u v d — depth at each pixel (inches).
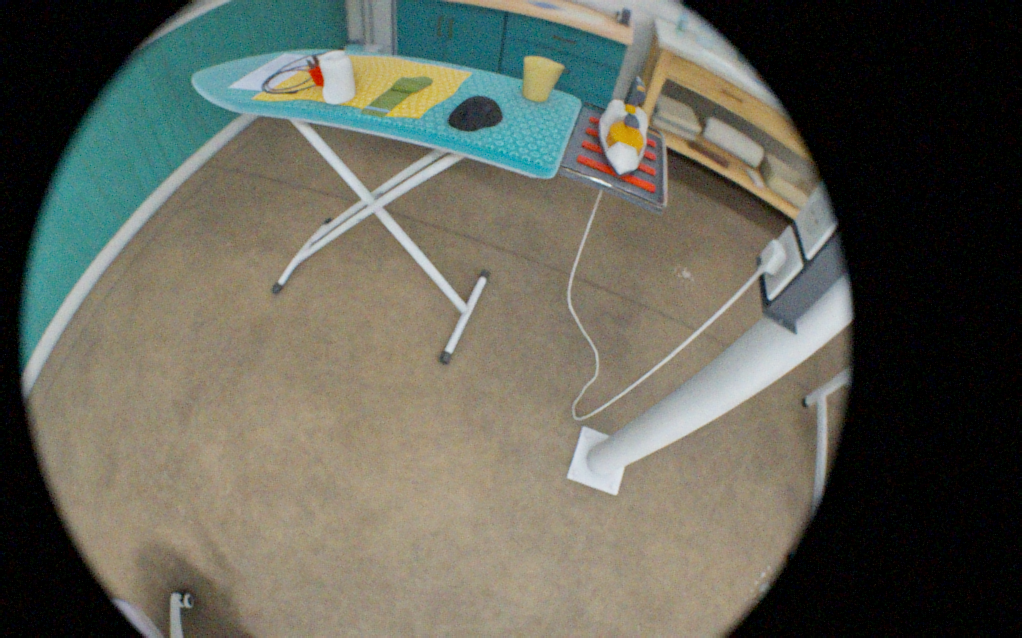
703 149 72.21
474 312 62.23
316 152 82.15
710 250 72.31
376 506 47.88
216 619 38.25
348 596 41.94
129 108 53.85
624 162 26.13
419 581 43.35
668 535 45.53
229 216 72.13
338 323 60.62
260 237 69.18
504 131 28.53
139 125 58.68
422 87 31.49
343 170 44.87
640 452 38.56
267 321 60.46
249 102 31.47
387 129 28.96
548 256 68.40
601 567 43.95
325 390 55.30
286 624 39.29
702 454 51.23
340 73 27.59
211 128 78.90
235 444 50.72
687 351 59.98
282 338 59.08
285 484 48.56
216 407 53.17
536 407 54.96
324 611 40.70
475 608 41.71
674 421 31.33
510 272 66.30
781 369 19.48
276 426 52.39
